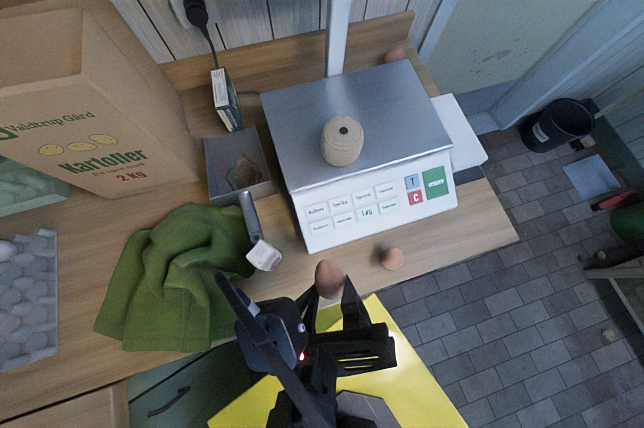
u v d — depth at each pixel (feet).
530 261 4.702
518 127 5.586
